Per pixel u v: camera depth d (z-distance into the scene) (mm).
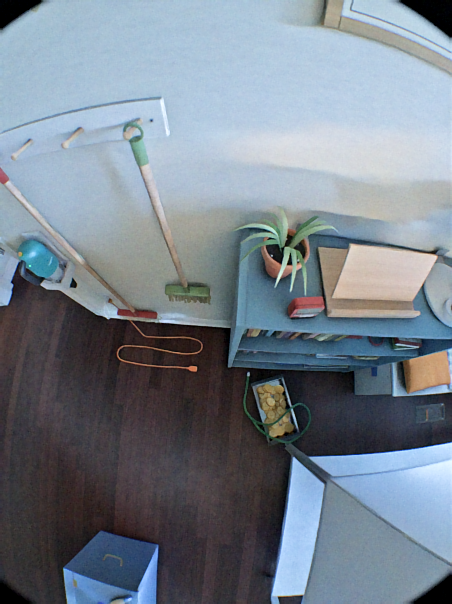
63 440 1424
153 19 203
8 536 1081
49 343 1675
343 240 642
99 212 646
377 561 337
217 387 1570
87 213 649
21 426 1440
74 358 1636
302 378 1579
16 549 1043
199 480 1356
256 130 389
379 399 1503
